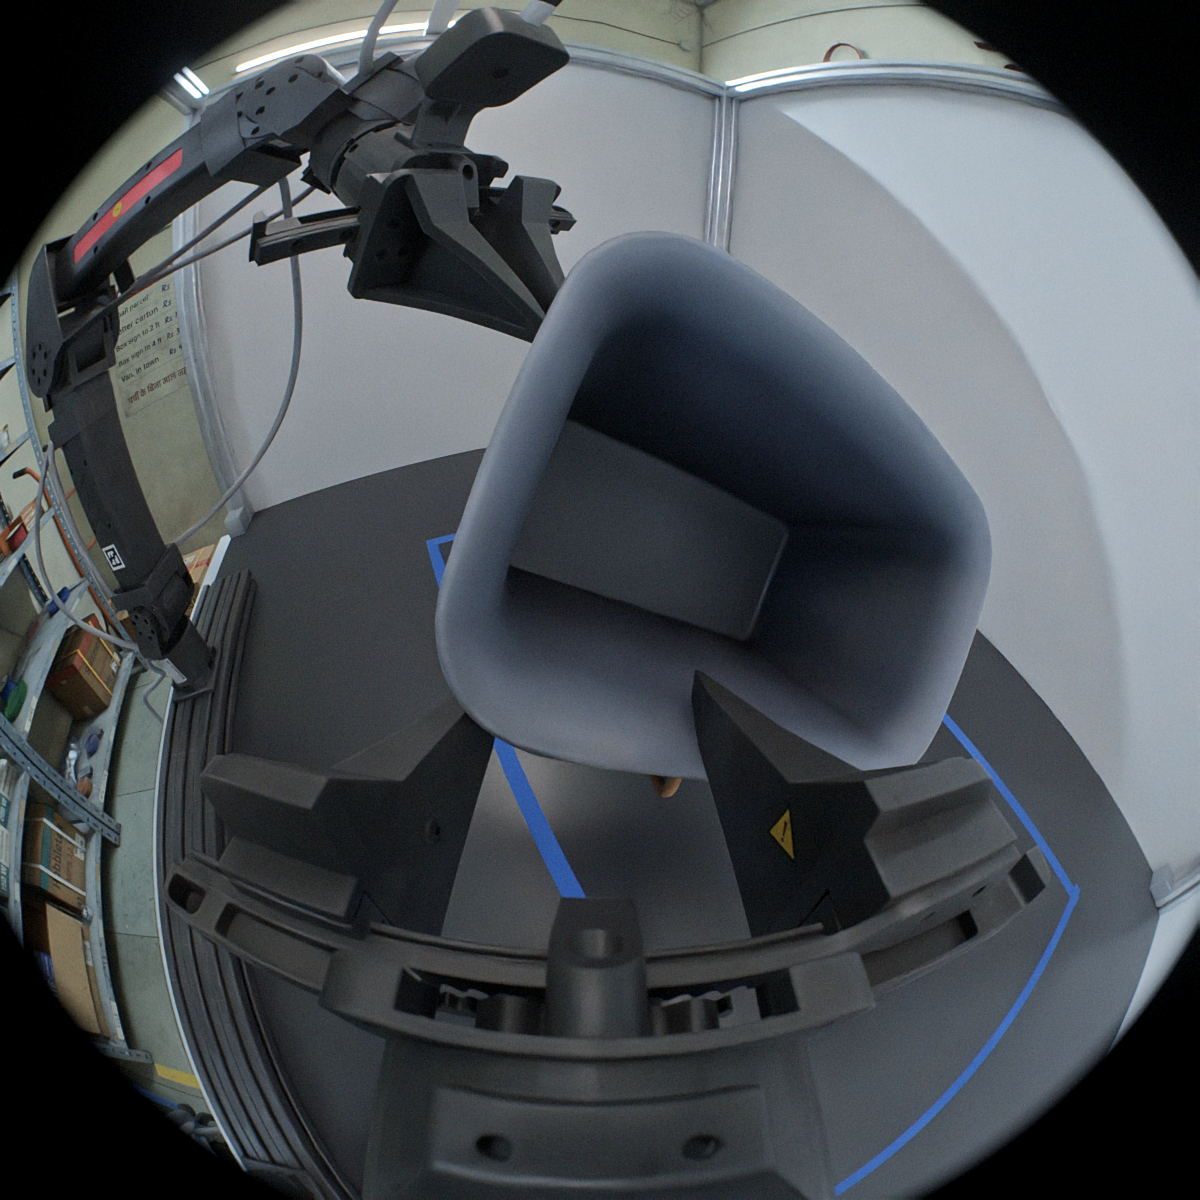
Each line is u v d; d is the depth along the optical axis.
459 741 0.092
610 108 0.402
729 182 0.552
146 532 0.219
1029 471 0.346
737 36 0.534
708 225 0.636
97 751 0.684
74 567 0.888
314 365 0.540
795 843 0.065
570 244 0.596
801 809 0.064
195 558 1.328
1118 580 0.244
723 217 0.617
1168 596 0.164
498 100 0.085
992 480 0.406
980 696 0.392
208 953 0.135
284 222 0.076
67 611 0.161
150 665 0.272
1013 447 0.358
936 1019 0.140
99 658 0.835
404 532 0.579
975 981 0.153
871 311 0.478
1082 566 0.298
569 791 0.325
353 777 0.057
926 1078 0.096
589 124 0.422
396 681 0.392
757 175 0.502
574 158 0.470
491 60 0.056
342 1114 0.085
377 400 0.640
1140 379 0.133
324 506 0.637
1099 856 0.183
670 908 0.255
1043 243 0.167
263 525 0.596
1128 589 0.229
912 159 0.249
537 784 0.328
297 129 0.072
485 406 0.747
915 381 0.467
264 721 0.335
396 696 0.379
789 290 0.598
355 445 0.671
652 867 0.280
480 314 0.131
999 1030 0.098
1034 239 0.176
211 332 0.390
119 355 0.678
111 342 0.117
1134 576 0.217
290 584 0.487
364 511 0.622
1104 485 0.240
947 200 0.253
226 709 0.322
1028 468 0.346
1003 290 0.267
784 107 0.343
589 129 0.430
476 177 0.110
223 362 0.437
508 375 0.727
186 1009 0.085
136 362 0.763
